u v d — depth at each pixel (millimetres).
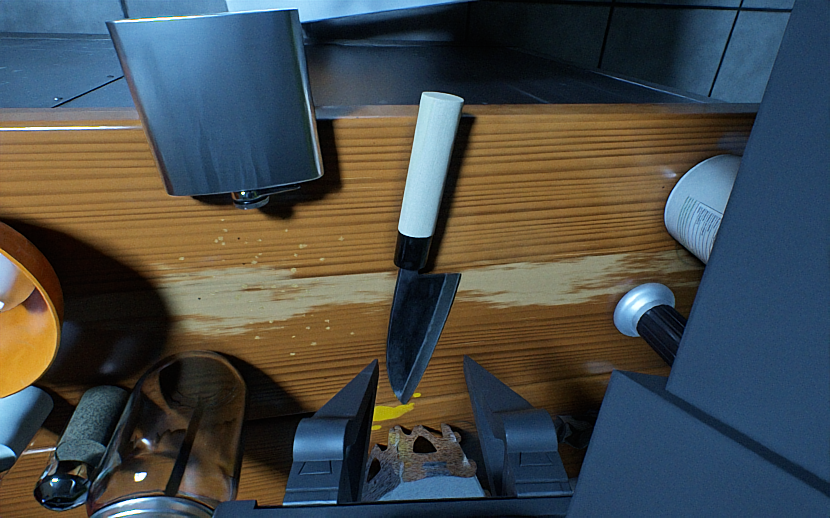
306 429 174
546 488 156
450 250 349
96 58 687
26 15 972
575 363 443
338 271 338
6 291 257
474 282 369
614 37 1244
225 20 223
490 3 1140
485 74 680
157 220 293
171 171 257
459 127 301
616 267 391
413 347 385
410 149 302
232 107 243
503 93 545
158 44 223
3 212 272
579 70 756
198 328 339
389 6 415
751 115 344
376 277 348
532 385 451
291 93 248
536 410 179
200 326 339
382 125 291
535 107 334
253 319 345
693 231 337
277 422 405
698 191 336
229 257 316
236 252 315
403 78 619
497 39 1186
